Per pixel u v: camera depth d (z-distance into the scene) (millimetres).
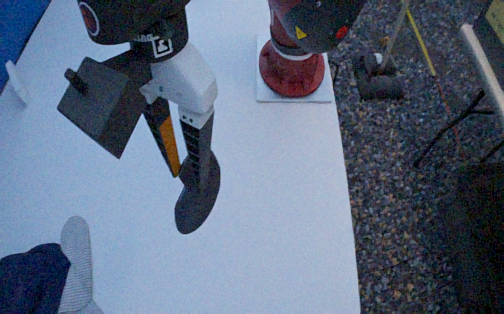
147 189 632
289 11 391
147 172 651
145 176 647
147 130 706
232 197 620
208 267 552
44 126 726
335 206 603
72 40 900
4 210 603
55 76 820
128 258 558
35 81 818
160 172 651
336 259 550
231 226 590
